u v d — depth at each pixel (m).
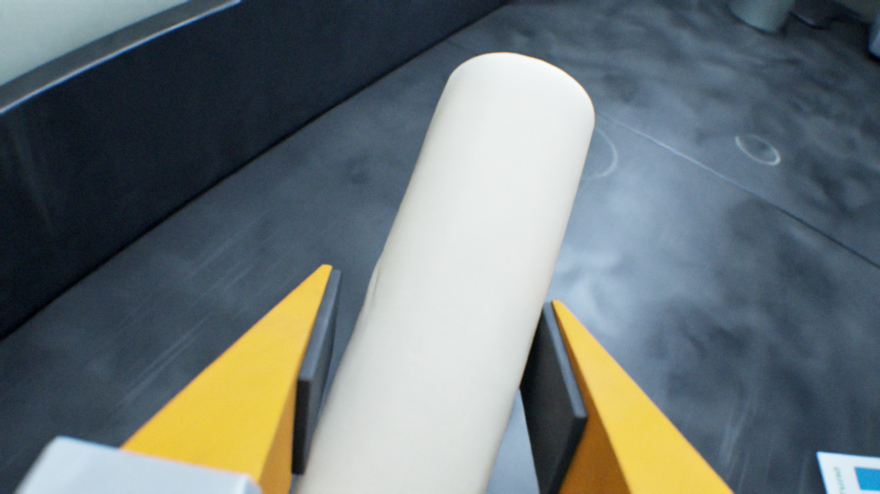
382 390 0.094
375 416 0.093
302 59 0.333
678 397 0.279
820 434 0.277
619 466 0.070
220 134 0.304
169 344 0.249
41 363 0.229
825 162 0.472
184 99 0.268
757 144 0.465
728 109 0.496
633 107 0.462
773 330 0.321
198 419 0.064
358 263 0.300
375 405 0.094
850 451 0.272
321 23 0.330
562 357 0.096
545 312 0.108
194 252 0.286
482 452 0.097
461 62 0.458
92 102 0.222
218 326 0.260
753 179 0.426
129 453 0.053
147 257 0.278
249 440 0.063
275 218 0.311
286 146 0.352
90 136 0.229
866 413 0.291
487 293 0.099
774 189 0.423
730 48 0.600
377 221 0.323
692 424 0.269
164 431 0.061
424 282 0.100
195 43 0.255
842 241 0.396
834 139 0.508
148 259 0.277
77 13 0.214
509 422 0.254
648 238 0.355
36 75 0.202
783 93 0.551
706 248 0.359
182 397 0.067
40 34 0.204
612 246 0.344
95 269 0.268
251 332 0.083
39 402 0.218
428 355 0.095
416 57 0.452
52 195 0.226
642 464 0.071
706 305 0.325
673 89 0.499
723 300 0.330
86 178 0.238
